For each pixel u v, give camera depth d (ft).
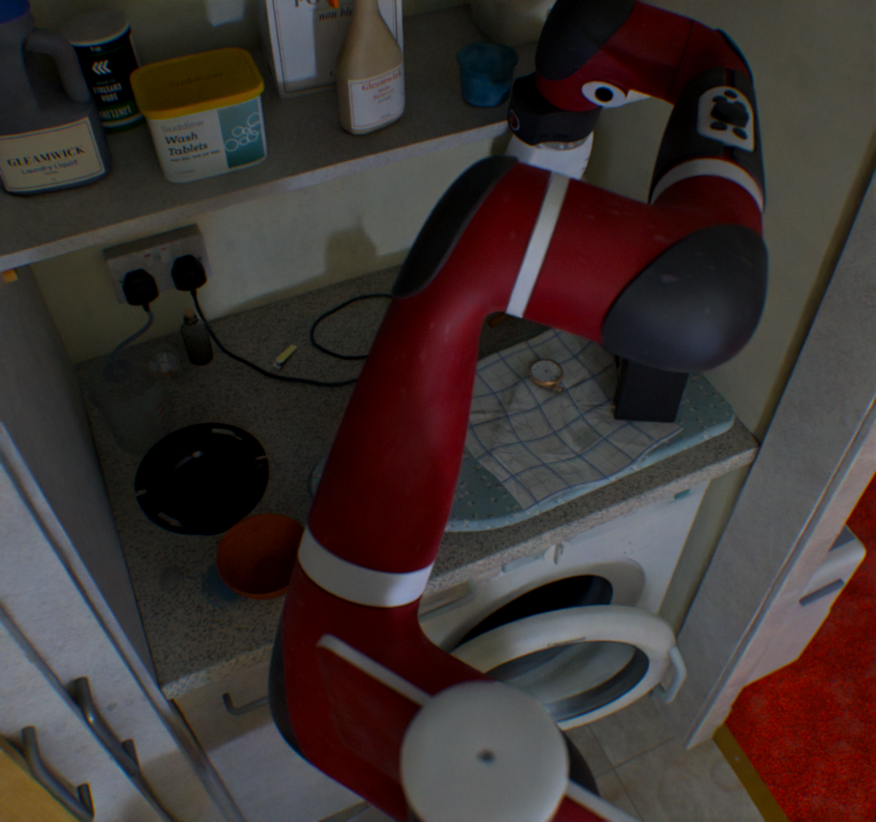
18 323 3.113
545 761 1.417
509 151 3.539
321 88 3.645
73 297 4.395
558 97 3.132
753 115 2.546
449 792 1.386
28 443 2.521
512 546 3.949
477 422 4.182
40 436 2.776
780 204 3.646
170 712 3.649
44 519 2.546
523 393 4.288
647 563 5.197
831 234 3.432
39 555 2.382
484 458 4.041
